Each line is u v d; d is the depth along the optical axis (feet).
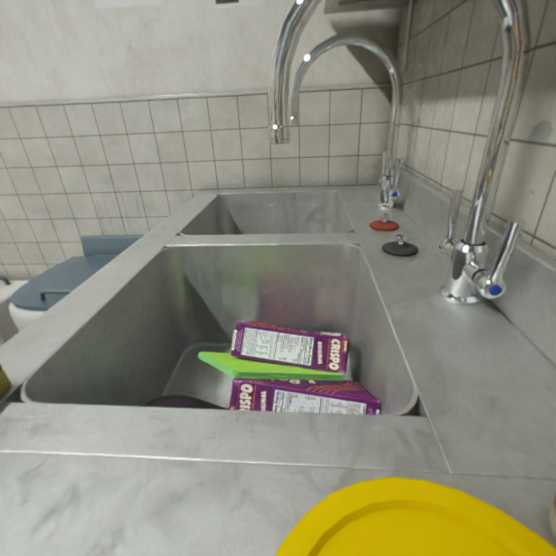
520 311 1.257
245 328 1.975
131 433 0.932
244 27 3.187
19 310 3.112
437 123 2.190
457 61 1.903
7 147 3.891
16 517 0.750
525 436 0.869
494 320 1.332
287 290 2.358
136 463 0.850
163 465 0.842
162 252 2.216
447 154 2.037
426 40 2.390
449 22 2.012
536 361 1.114
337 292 2.329
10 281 4.578
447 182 2.039
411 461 0.821
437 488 0.443
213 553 0.669
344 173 3.713
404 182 2.743
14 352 1.288
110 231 4.281
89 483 0.810
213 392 2.163
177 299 2.402
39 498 0.785
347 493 0.442
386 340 1.404
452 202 1.548
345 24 3.112
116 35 3.305
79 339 1.415
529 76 1.295
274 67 1.138
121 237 4.051
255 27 3.179
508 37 1.062
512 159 1.396
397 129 2.601
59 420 0.984
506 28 1.054
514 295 1.292
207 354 2.038
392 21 3.074
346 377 2.229
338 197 3.487
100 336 1.555
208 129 3.617
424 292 1.556
